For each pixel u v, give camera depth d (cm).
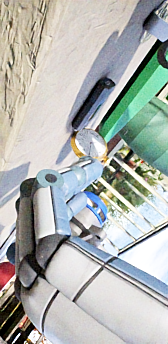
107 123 49.3
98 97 25.0
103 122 52.5
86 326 10.0
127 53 26.2
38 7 12.1
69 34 13.5
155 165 247.0
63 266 9.6
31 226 12.8
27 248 12.0
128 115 75.2
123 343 9.5
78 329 10.1
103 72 24.1
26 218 13.2
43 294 10.8
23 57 14.1
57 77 16.3
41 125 20.4
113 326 9.2
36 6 12.1
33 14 12.4
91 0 12.8
